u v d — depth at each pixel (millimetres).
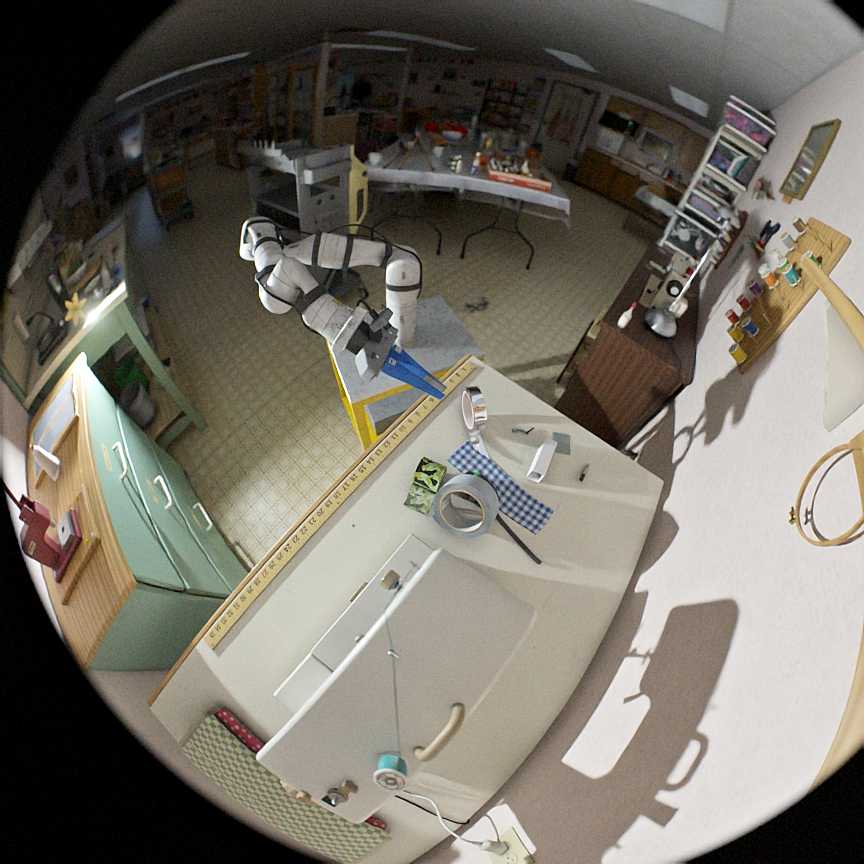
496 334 2014
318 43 1742
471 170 1880
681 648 307
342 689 171
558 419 783
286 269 434
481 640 239
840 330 218
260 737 172
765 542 308
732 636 242
